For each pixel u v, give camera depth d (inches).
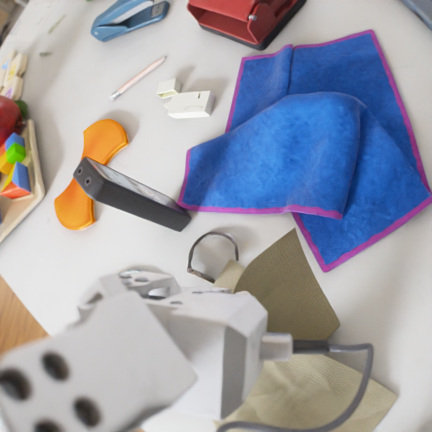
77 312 4.97
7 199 20.99
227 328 4.14
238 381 4.23
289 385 8.70
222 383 4.13
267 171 12.13
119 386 2.58
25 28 30.69
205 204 13.55
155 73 17.31
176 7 18.16
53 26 26.04
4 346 66.87
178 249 13.86
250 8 12.65
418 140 10.28
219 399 4.13
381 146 10.45
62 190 18.75
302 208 11.05
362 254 10.43
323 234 11.13
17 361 2.01
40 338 60.79
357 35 12.13
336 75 12.08
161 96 16.40
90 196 10.02
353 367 9.67
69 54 23.01
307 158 11.46
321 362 8.69
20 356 2.05
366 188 10.68
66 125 20.31
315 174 11.08
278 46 13.93
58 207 17.92
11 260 20.02
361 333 9.84
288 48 12.92
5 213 20.63
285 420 8.92
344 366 8.97
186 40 16.86
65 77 22.22
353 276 10.41
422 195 9.46
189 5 15.19
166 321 4.57
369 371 4.60
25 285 18.62
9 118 21.36
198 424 11.58
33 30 29.04
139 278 5.64
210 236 13.29
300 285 9.17
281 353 5.04
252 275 8.36
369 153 10.68
